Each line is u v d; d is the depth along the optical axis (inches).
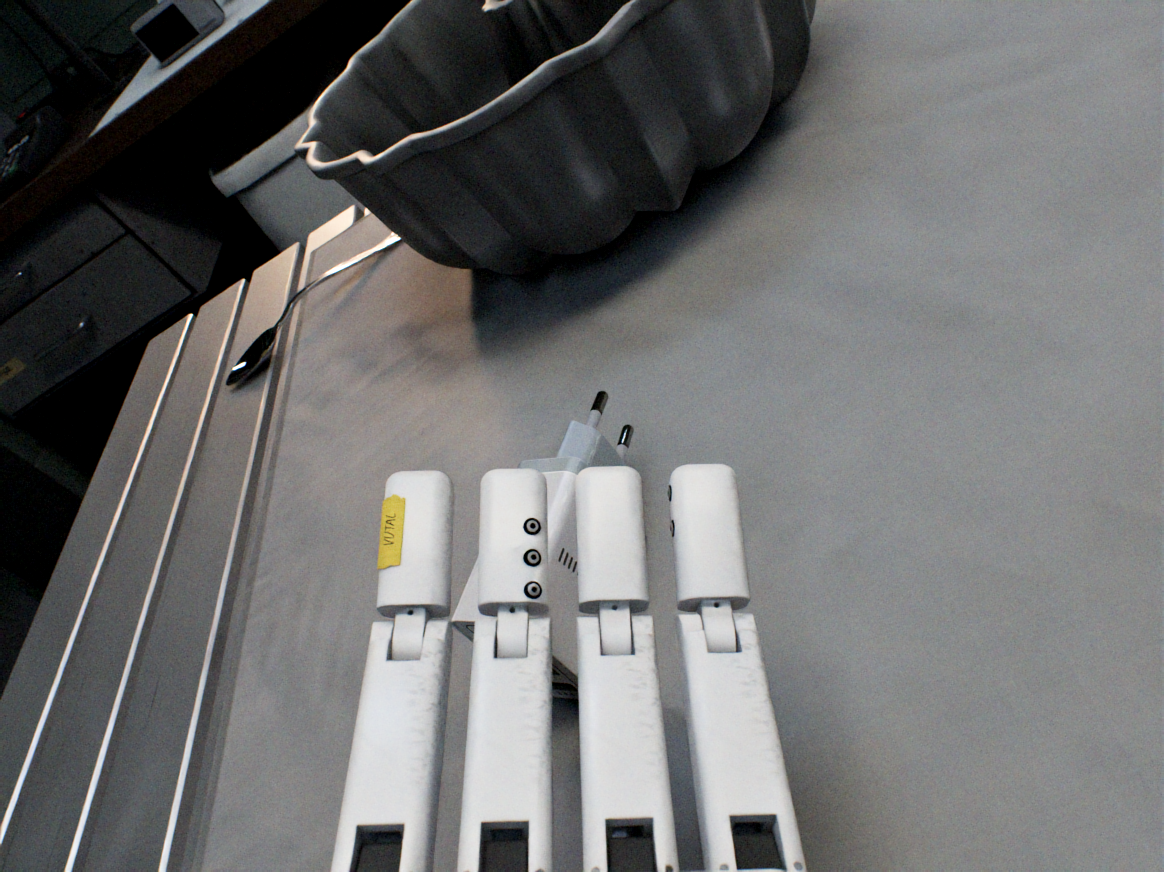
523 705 6.15
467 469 13.93
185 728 13.51
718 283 13.63
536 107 12.58
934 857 7.13
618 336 14.11
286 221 55.59
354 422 16.81
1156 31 12.10
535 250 15.44
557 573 9.25
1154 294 9.44
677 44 12.62
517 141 12.86
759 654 6.46
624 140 13.18
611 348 14.00
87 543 19.76
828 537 9.63
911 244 11.93
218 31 47.84
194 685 14.11
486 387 15.18
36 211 49.97
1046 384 9.43
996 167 12.03
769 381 11.66
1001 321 10.29
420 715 6.11
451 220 14.49
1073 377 9.31
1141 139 10.97
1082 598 7.83
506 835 5.88
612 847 5.55
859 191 13.27
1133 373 8.97
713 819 5.58
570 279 16.04
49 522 62.70
